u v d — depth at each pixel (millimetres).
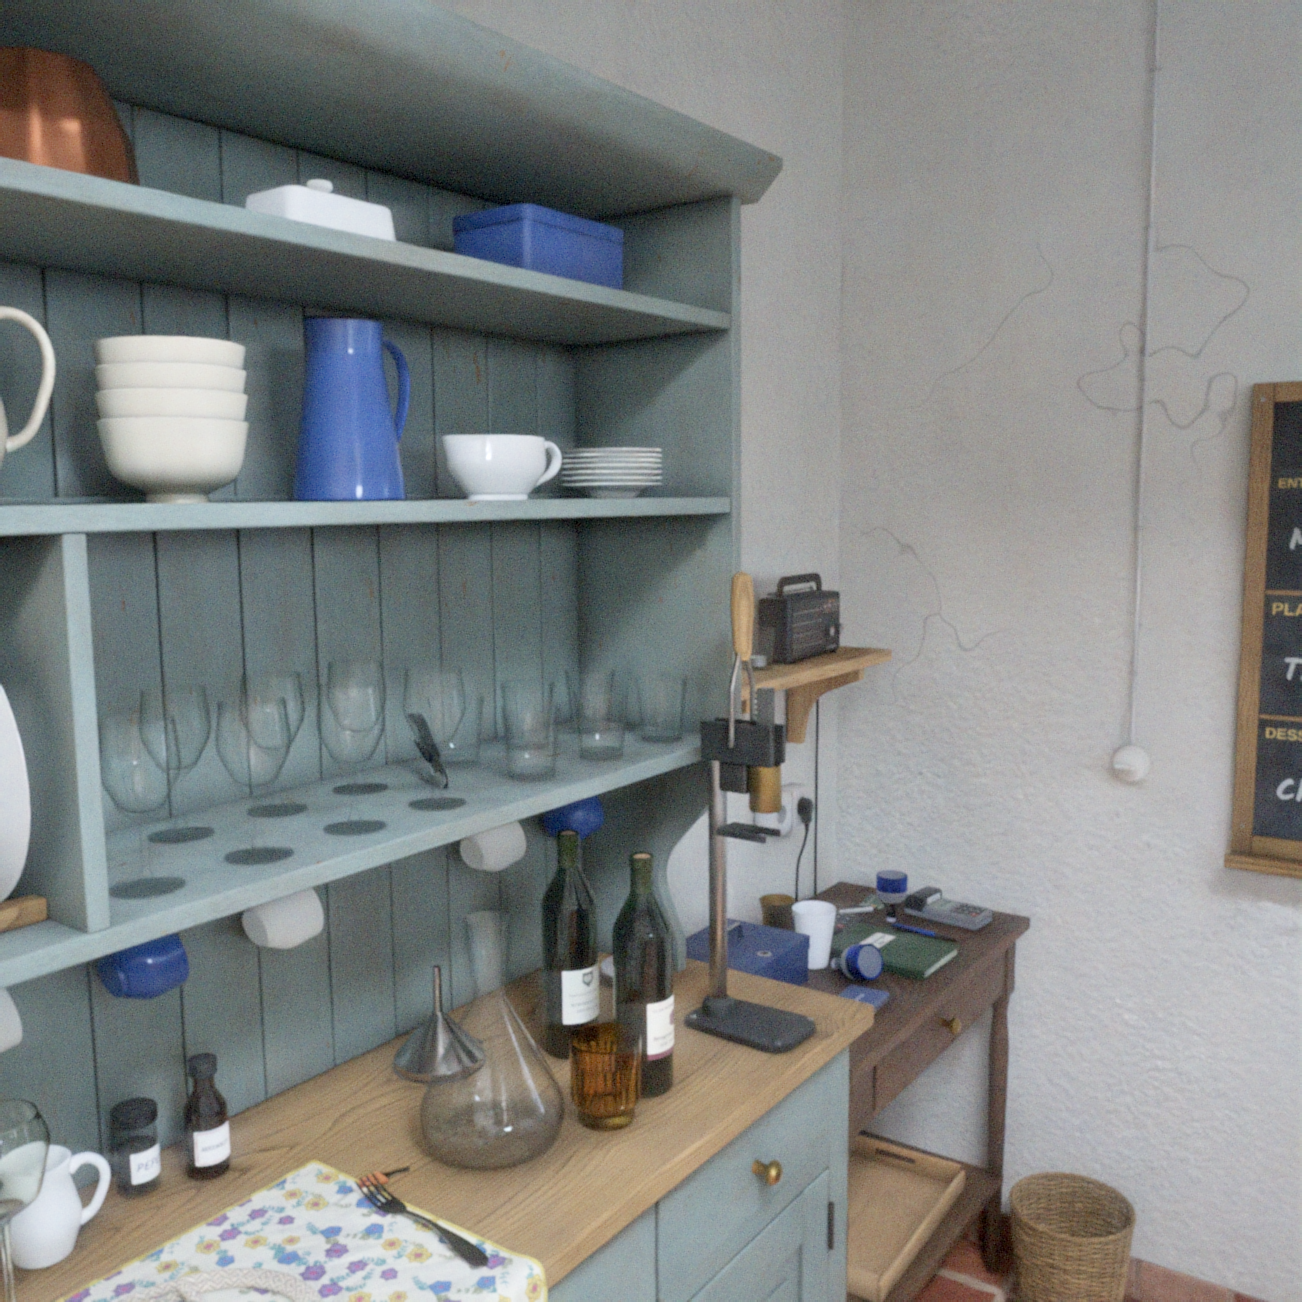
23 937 980
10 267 1177
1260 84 2155
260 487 1428
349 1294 1121
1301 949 2261
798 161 2483
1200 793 2336
